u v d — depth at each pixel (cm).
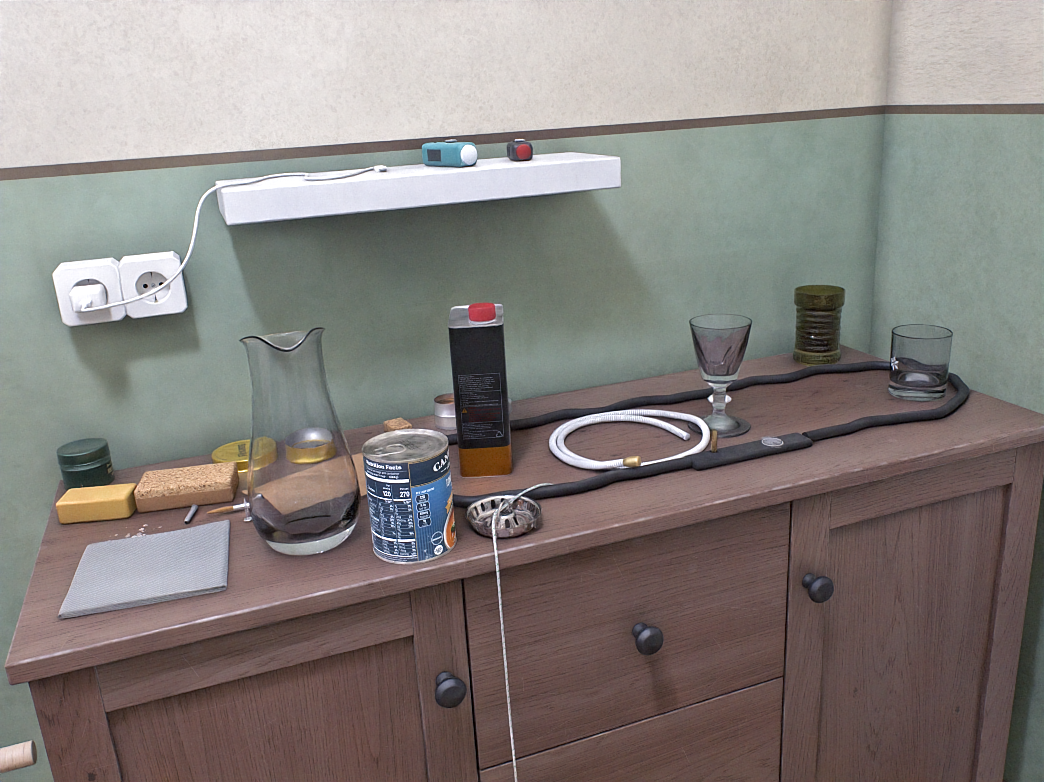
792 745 117.3
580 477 108.7
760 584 107.7
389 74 119.7
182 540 97.3
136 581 89.2
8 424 114.6
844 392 132.6
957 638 124.5
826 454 111.3
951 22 134.0
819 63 142.3
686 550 102.3
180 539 97.6
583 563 97.8
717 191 141.9
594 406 132.7
